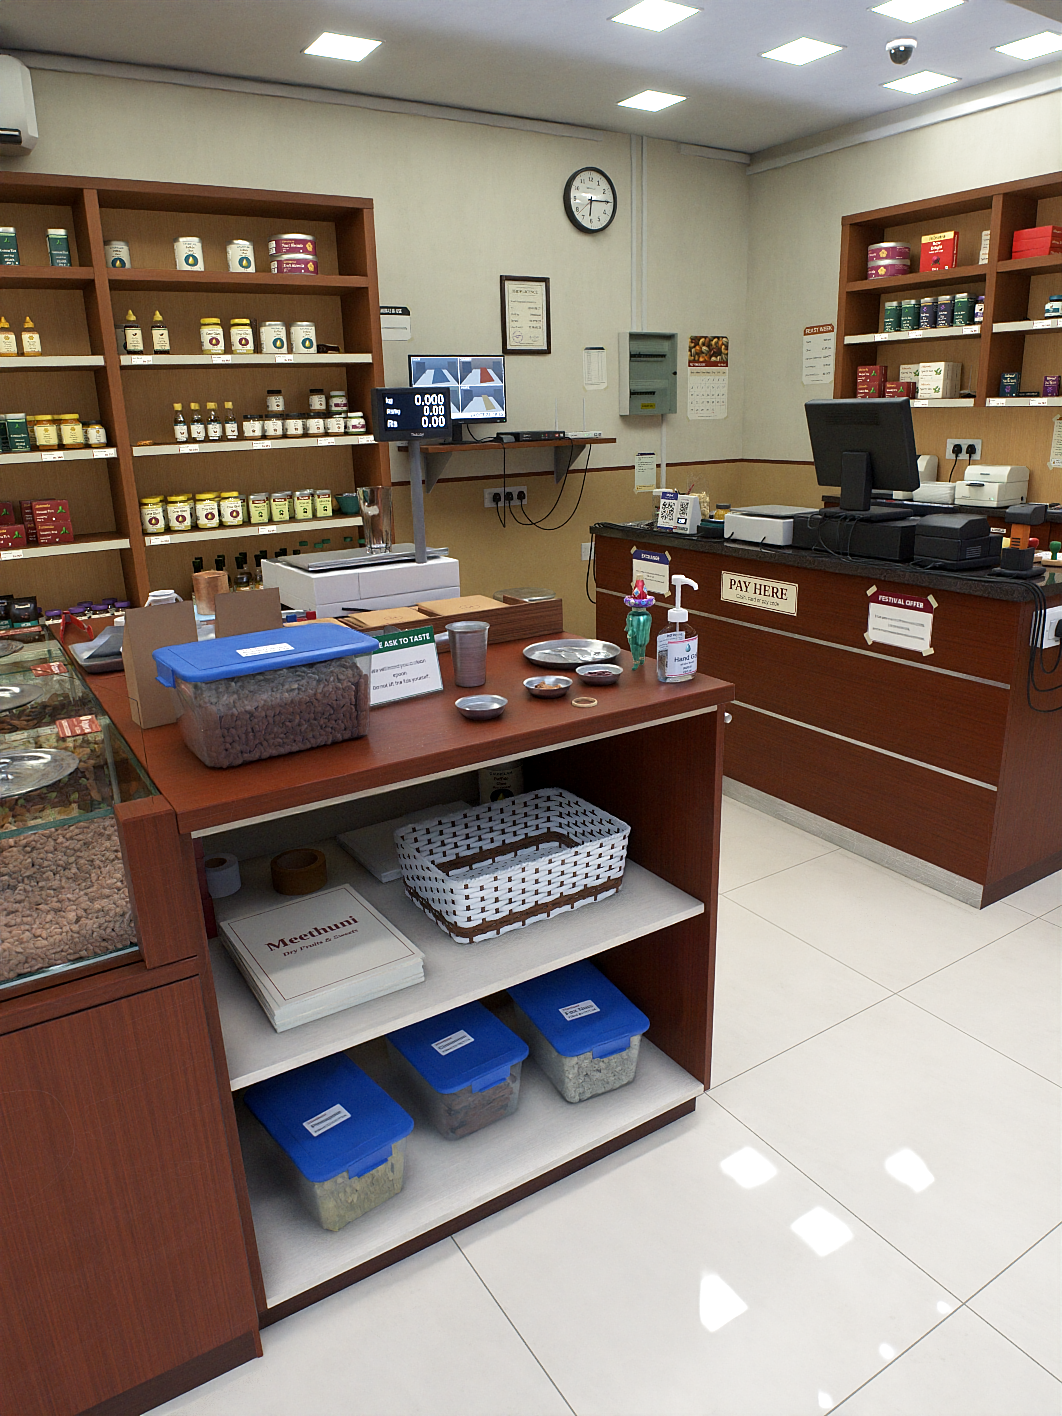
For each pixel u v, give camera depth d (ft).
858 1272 4.969
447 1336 4.693
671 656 5.121
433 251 14.205
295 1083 5.409
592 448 16.569
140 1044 3.819
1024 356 13.341
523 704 4.901
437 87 12.934
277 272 12.269
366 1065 6.247
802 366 16.791
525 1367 4.522
